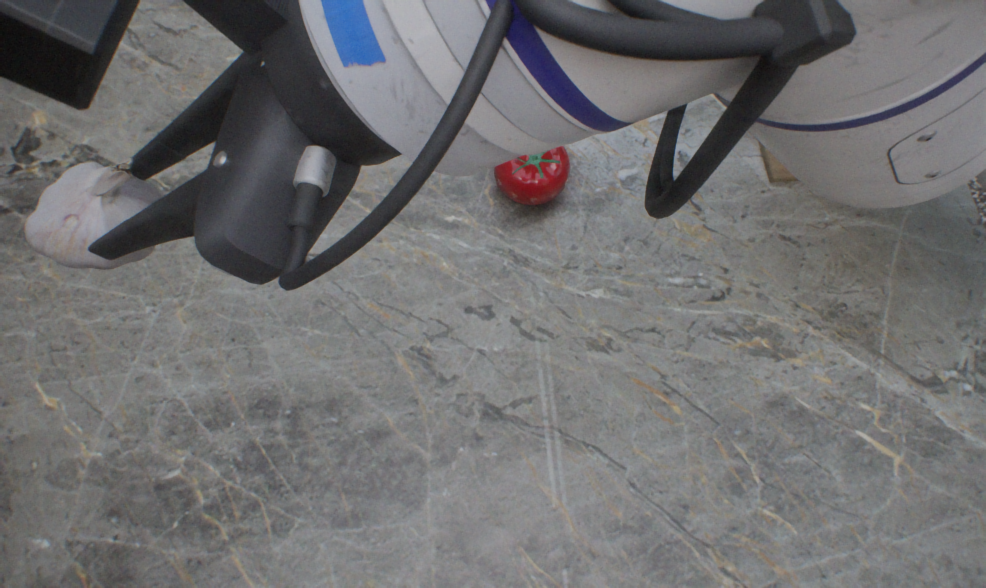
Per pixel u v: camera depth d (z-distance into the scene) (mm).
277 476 524
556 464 536
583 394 556
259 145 196
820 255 607
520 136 170
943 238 617
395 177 615
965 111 195
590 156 631
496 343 567
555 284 587
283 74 191
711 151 159
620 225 608
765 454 546
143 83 637
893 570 520
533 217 607
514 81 150
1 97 625
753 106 141
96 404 537
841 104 172
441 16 142
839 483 541
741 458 544
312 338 562
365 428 539
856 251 609
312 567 504
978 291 601
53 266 573
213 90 268
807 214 620
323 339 562
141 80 638
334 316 569
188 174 607
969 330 589
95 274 572
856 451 550
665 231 608
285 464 527
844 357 576
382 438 537
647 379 562
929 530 531
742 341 577
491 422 545
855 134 193
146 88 635
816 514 532
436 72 153
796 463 544
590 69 143
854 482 541
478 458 535
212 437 532
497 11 133
